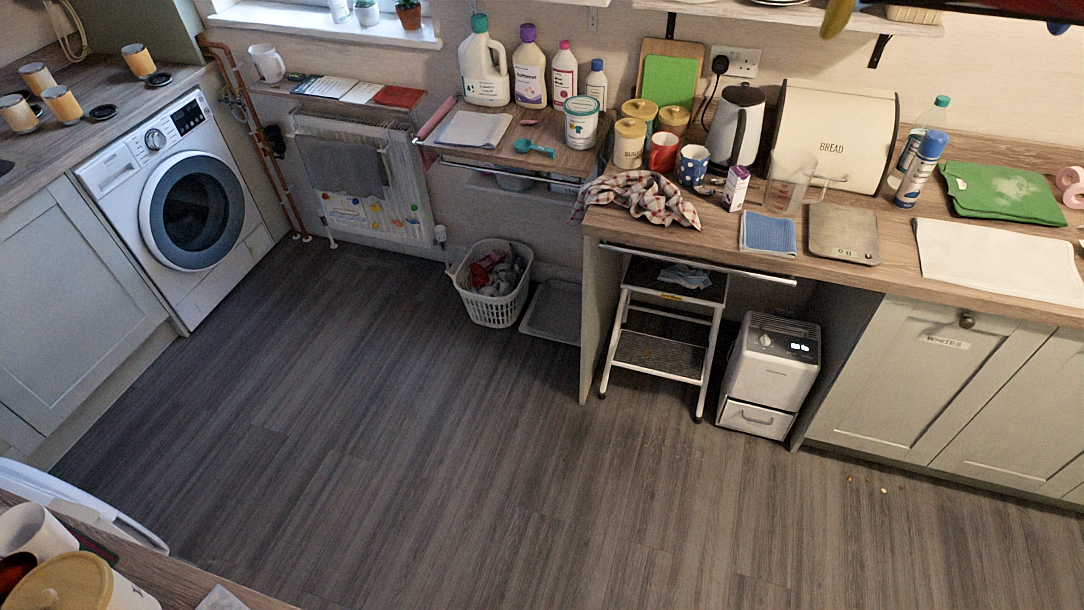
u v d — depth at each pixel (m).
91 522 1.196
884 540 1.833
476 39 1.837
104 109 2.017
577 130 1.734
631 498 1.951
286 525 1.910
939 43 1.524
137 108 2.041
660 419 2.160
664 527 1.881
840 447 2.020
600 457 2.058
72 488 1.313
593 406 2.205
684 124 1.687
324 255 2.834
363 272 2.744
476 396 2.248
